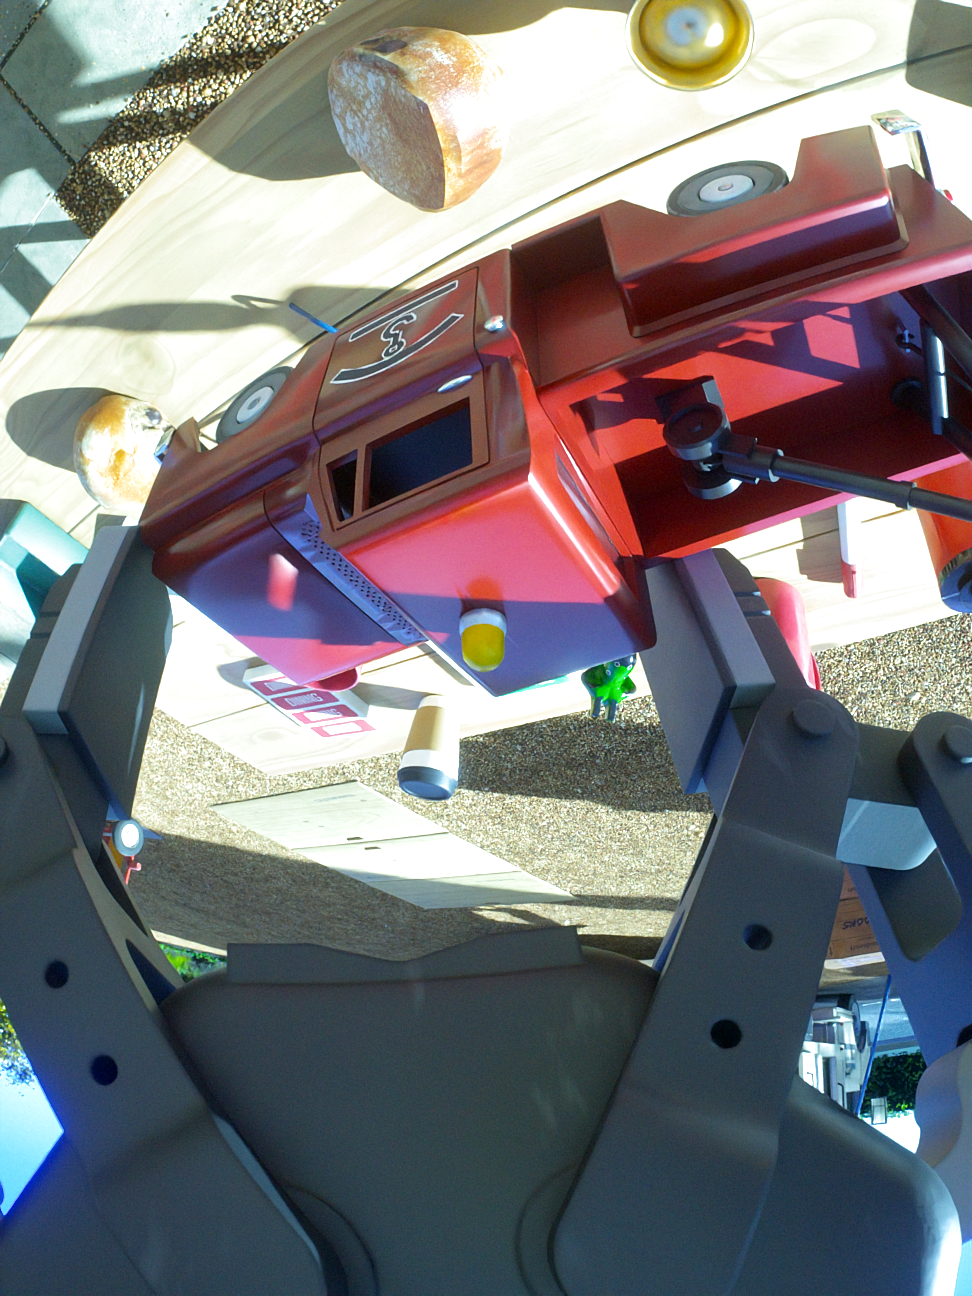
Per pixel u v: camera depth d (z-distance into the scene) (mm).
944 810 75
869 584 635
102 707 72
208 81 844
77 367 434
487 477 70
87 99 804
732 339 75
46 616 77
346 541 74
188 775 3046
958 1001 70
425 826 3261
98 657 72
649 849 3457
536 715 826
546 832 3285
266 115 313
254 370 454
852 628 687
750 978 53
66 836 52
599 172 358
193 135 314
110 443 441
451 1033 50
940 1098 59
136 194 336
